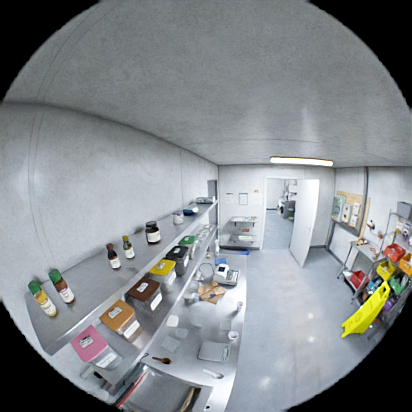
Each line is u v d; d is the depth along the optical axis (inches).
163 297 23.93
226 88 14.37
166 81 12.05
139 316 17.68
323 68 5.32
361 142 19.00
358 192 60.12
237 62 8.90
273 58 7.11
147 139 30.79
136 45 5.12
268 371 18.40
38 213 7.90
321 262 87.08
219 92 15.48
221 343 22.92
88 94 9.32
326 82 7.27
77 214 14.51
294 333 35.42
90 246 16.32
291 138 34.57
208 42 6.18
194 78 12.07
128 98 13.88
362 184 54.46
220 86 13.94
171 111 20.77
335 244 88.84
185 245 39.87
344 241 74.97
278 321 47.50
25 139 4.38
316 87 9.22
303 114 18.05
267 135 34.93
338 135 21.89
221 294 43.98
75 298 7.18
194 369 14.31
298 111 17.50
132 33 3.49
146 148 30.84
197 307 37.99
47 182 9.32
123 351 8.91
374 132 10.25
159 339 23.51
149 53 6.70
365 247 41.41
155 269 25.21
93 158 16.96
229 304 38.52
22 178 5.18
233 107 20.09
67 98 7.57
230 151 62.33
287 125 25.21
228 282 48.84
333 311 35.50
